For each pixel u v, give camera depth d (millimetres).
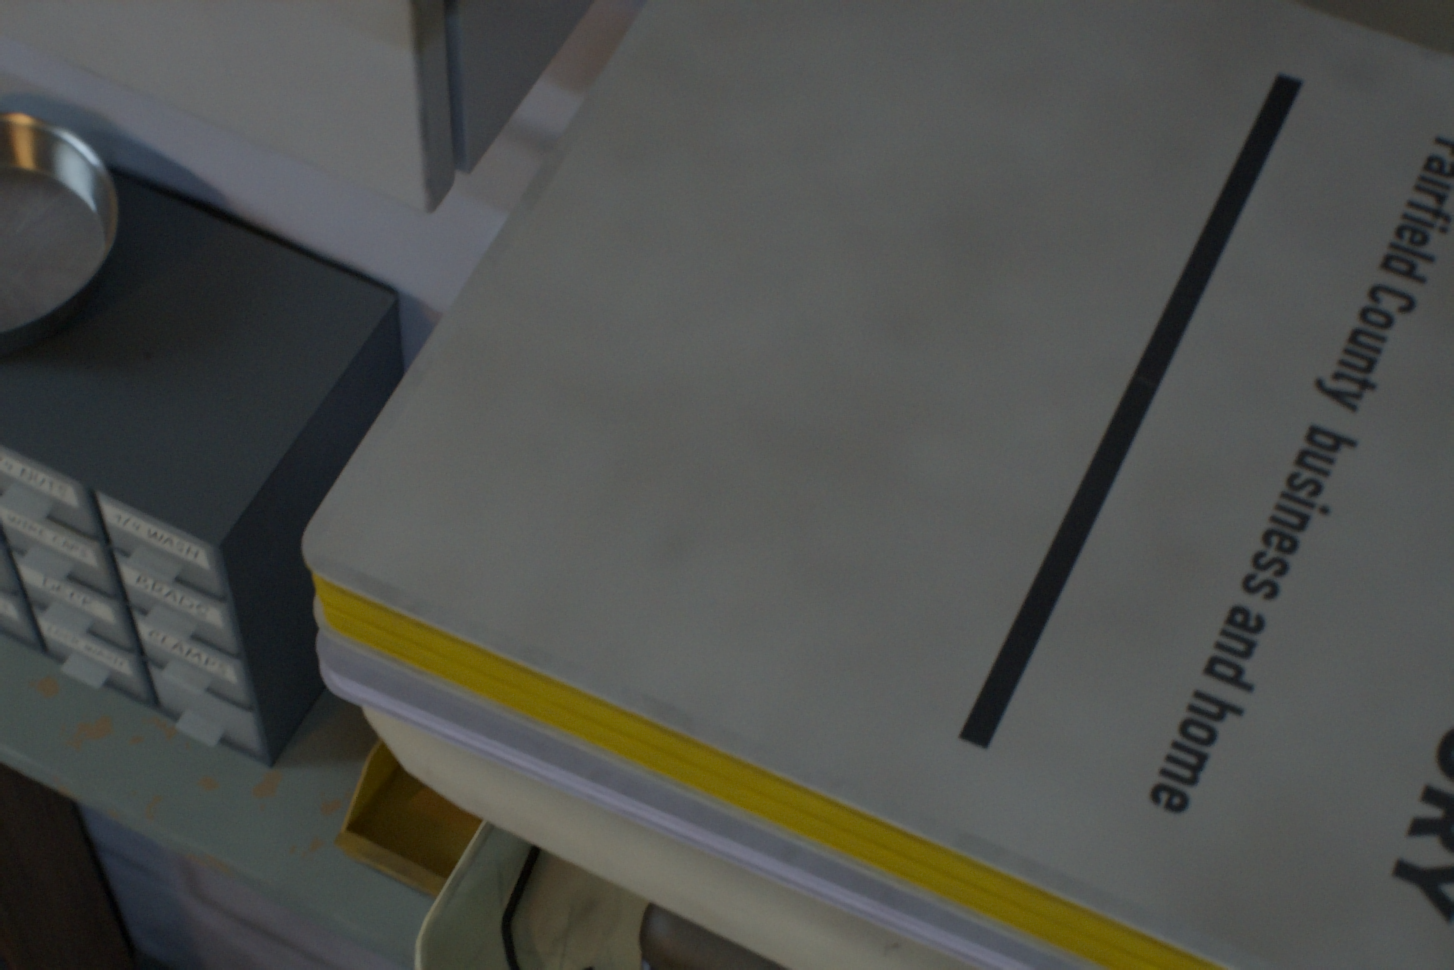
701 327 511
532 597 481
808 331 510
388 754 1128
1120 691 468
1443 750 460
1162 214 522
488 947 739
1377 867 449
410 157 709
